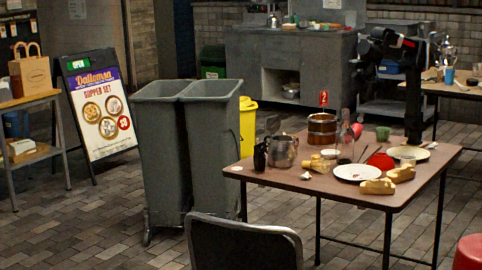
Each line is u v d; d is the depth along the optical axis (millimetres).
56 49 8167
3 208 4040
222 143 3136
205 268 1830
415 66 2358
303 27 5809
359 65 2189
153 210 3372
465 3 5327
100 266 3202
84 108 4324
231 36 6146
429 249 3233
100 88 4447
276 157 2325
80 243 3481
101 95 4453
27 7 5883
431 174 2207
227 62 6290
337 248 3295
